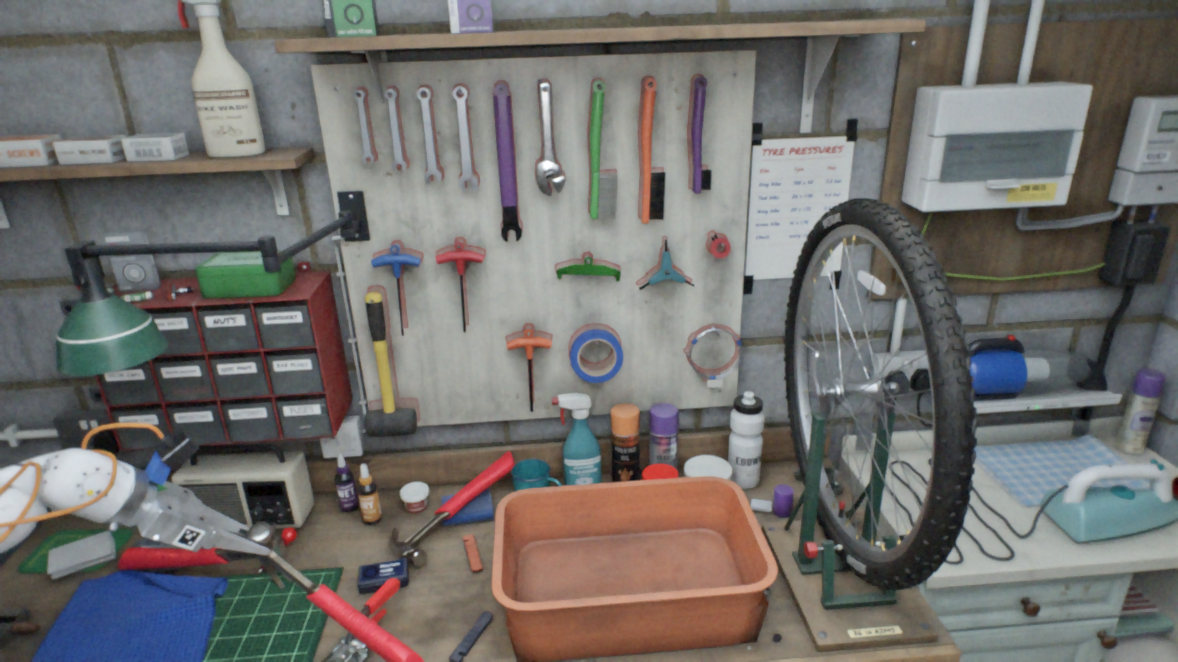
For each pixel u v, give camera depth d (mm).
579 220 1479
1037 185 1456
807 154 1501
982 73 1456
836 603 1301
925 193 1446
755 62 1388
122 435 1463
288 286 1422
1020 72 1430
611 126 1411
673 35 1187
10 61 1319
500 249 1489
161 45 1329
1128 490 1491
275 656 1261
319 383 1481
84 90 1347
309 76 1369
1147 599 1709
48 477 881
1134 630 1655
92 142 1293
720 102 1411
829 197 1541
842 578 1375
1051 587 1475
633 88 1387
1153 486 1491
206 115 1290
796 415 1546
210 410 1596
